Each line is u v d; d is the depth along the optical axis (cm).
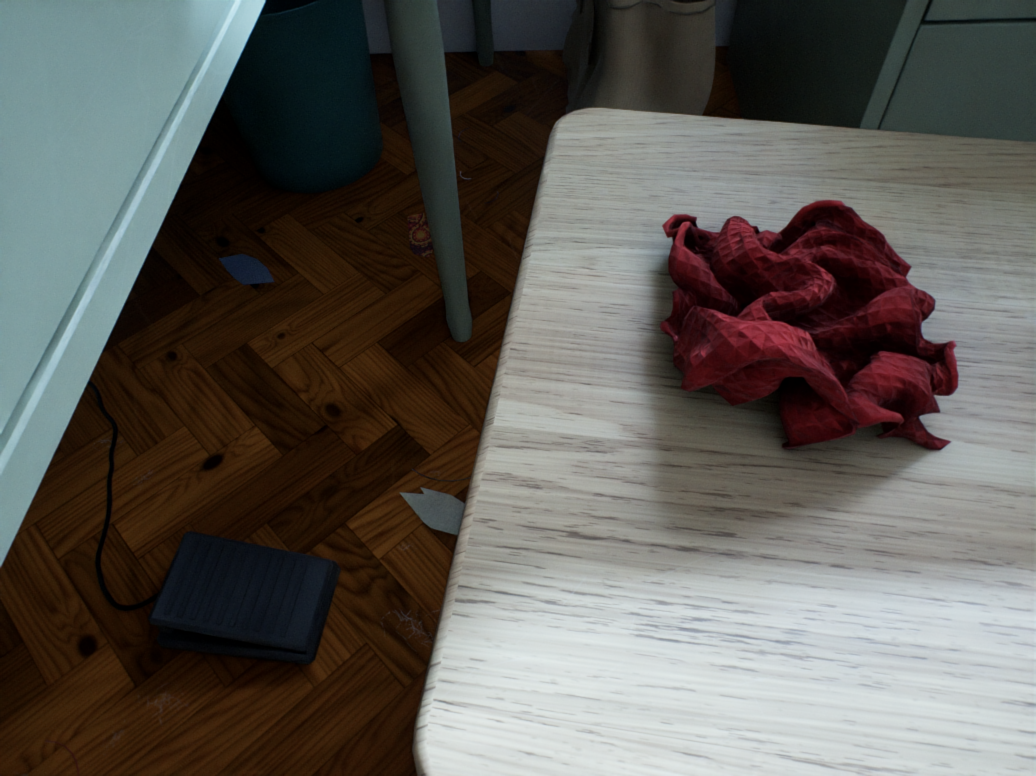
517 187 116.3
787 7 101.5
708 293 34.9
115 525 82.7
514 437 34.1
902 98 75.4
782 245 40.0
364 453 87.4
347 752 68.0
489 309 100.8
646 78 86.4
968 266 39.8
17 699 71.8
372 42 139.8
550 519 31.5
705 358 30.5
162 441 89.3
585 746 26.2
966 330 37.1
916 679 27.2
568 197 44.2
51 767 68.1
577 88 107.2
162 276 106.6
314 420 90.5
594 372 36.2
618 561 30.3
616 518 31.5
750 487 32.2
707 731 26.4
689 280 35.0
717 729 26.4
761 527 31.0
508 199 114.6
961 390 34.9
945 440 33.1
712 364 30.3
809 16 92.9
